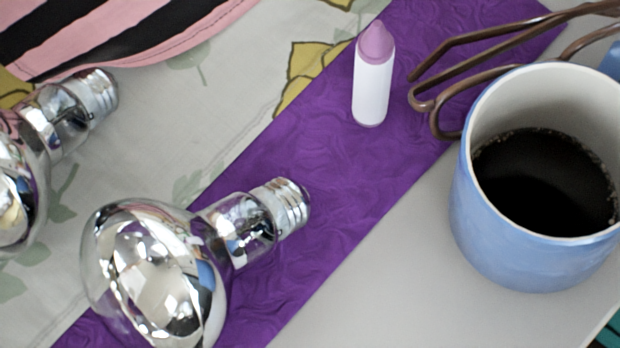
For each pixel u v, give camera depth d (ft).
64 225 2.030
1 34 2.144
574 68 1.819
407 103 2.109
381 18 2.163
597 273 2.014
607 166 1.984
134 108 2.101
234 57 2.134
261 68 2.127
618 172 1.948
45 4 2.164
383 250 2.026
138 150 2.075
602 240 1.738
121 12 2.159
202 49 2.139
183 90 2.113
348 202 2.048
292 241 2.025
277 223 1.944
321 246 2.022
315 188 2.056
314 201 2.048
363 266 2.017
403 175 2.064
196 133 2.086
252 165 2.070
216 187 2.056
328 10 2.165
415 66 2.132
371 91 1.958
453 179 1.914
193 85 2.116
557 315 1.990
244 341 1.968
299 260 2.014
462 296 2.000
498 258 1.861
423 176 2.070
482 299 1.999
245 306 1.988
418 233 2.036
